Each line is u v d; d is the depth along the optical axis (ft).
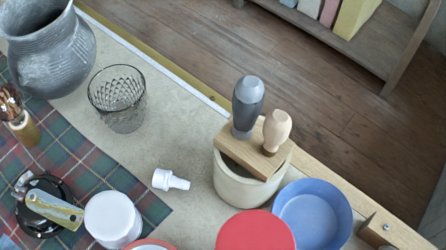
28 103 1.984
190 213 1.701
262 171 1.404
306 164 1.856
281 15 6.062
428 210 4.593
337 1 5.399
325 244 1.629
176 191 1.756
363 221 1.698
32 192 1.504
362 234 1.606
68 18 1.639
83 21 1.853
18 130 1.674
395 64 5.587
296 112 5.513
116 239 1.455
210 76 5.809
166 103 2.020
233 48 6.146
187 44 6.158
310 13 5.989
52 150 1.833
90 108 1.986
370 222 1.535
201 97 2.065
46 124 1.915
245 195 1.555
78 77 1.826
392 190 4.876
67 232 1.609
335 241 1.606
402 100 5.738
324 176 1.823
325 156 5.137
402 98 5.761
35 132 1.794
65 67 1.720
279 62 6.024
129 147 1.870
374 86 5.860
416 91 5.864
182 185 1.702
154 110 1.993
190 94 2.057
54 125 1.914
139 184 1.761
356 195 1.771
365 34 5.912
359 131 5.380
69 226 1.459
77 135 1.887
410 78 6.015
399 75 5.156
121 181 1.764
